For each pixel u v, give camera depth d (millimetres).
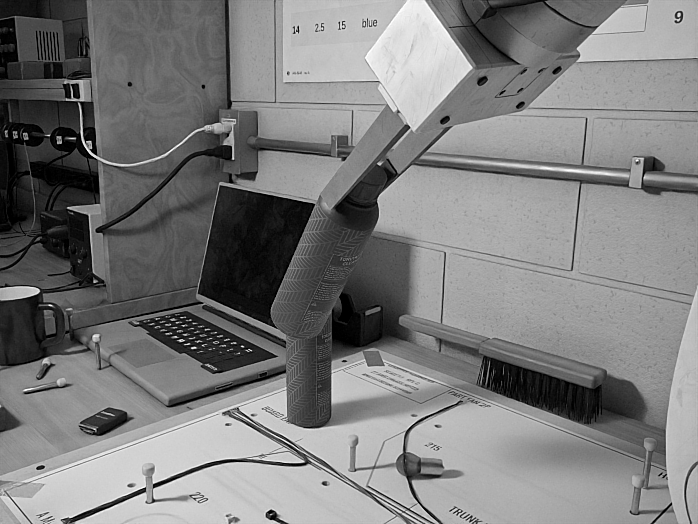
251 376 893
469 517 584
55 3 1850
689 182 718
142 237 1247
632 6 754
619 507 602
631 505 606
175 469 651
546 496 617
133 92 1184
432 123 385
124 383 888
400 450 694
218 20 1276
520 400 858
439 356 1002
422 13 360
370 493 611
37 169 1995
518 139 886
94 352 993
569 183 844
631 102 774
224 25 1287
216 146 1323
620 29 768
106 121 1160
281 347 985
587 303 851
